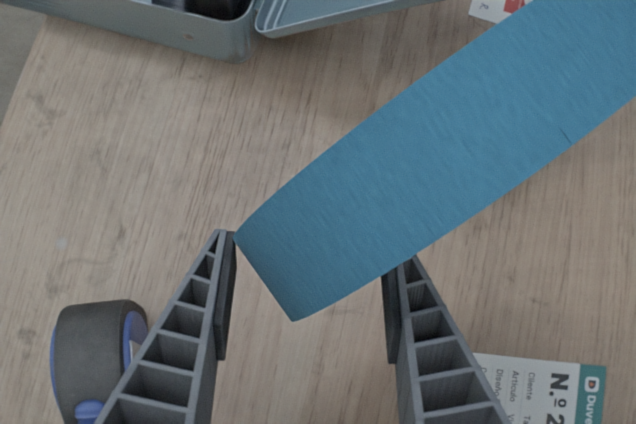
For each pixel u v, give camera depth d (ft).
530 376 1.203
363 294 1.249
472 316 1.238
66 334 1.021
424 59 1.389
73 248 1.271
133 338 1.054
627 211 1.297
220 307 0.524
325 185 0.436
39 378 1.198
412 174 0.409
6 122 1.346
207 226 1.285
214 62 1.384
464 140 0.397
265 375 1.206
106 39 1.401
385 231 0.425
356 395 1.196
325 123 1.346
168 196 1.302
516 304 1.244
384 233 0.425
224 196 1.302
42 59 1.388
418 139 0.405
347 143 0.421
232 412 1.186
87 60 1.387
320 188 0.439
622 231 1.285
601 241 1.279
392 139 0.410
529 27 0.393
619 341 1.222
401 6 1.014
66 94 1.364
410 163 0.408
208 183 1.309
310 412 1.187
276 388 1.199
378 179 0.418
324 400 1.194
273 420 1.183
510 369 1.208
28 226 1.283
